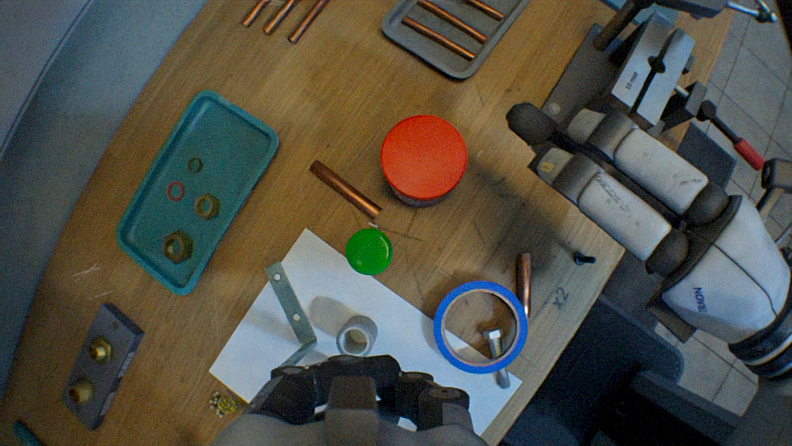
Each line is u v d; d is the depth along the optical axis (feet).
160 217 1.472
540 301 1.474
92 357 1.322
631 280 4.341
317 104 1.513
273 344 1.453
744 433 1.124
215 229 1.470
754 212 0.543
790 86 4.528
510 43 1.532
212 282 1.471
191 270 1.460
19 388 1.429
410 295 1.473
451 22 1.501
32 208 1.271
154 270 1.402
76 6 0.906
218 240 1.409
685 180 0.587
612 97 1.188
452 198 1.494
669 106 1.312
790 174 0.615
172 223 1.470
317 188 1.494
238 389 1.441
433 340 1.457
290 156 1.501
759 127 4.482
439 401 0.663
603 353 3.443
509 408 1.449
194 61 1.524
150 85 1.518
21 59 0.828
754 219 0.534
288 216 1.488
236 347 1.451
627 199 0.634
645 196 0.829
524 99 1.519
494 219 1.491
